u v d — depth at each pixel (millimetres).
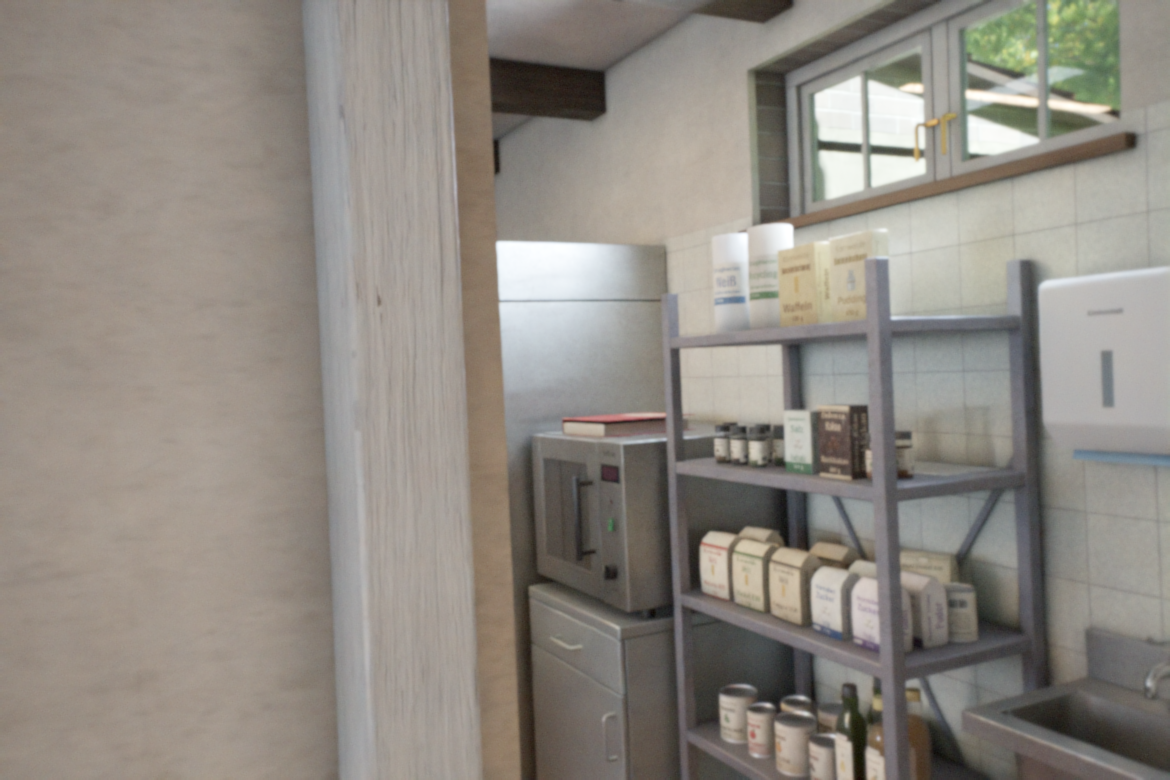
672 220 3387
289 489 407
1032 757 1704
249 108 400
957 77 2463
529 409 3182
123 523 379
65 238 370
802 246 2204
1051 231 2049
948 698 2363
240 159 399
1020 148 2307
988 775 2269
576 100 3723
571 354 3254
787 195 3038
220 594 395
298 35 410
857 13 2533
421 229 370
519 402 3166
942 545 2353
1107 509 1966
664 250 3425
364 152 360
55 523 368
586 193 3972
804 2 2716
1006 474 2055
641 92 3537
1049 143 2238
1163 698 1865
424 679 370
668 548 2656
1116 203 1919
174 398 387
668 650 2655
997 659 2226
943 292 2313
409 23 368
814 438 2177
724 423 2591
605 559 2708
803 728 2290
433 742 372
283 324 406
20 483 363
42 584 366
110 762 377
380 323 362
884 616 1909
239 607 398
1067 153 1972
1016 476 2066
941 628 2047
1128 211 1898
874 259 1886
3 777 361
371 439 361
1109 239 1935
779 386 2888
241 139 399
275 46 405
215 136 394
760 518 2801
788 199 3039
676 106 3330
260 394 402
